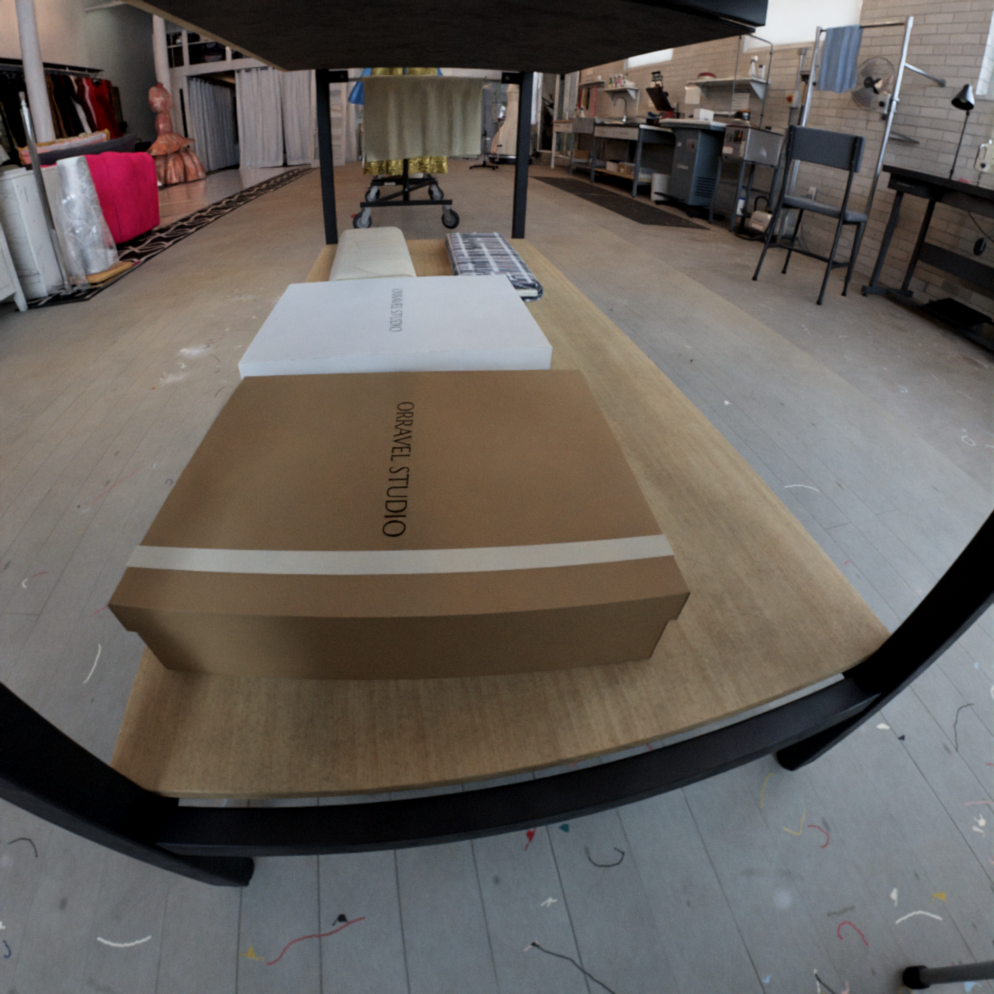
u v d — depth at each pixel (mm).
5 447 898
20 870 285
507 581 324
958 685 518
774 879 355
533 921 340
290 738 298
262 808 265
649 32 521
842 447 1064
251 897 332
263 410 492
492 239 1432
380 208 3631
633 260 2469
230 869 312
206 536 337
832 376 1411
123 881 312
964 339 1932
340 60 830
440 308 760
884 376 1446
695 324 1708
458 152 1609
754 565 460
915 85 2169
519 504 391
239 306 1705
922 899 301
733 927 320
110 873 315
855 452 1047
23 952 223
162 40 6435
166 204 4613
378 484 404
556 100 8614
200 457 417
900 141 2391
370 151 1549
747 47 3627
